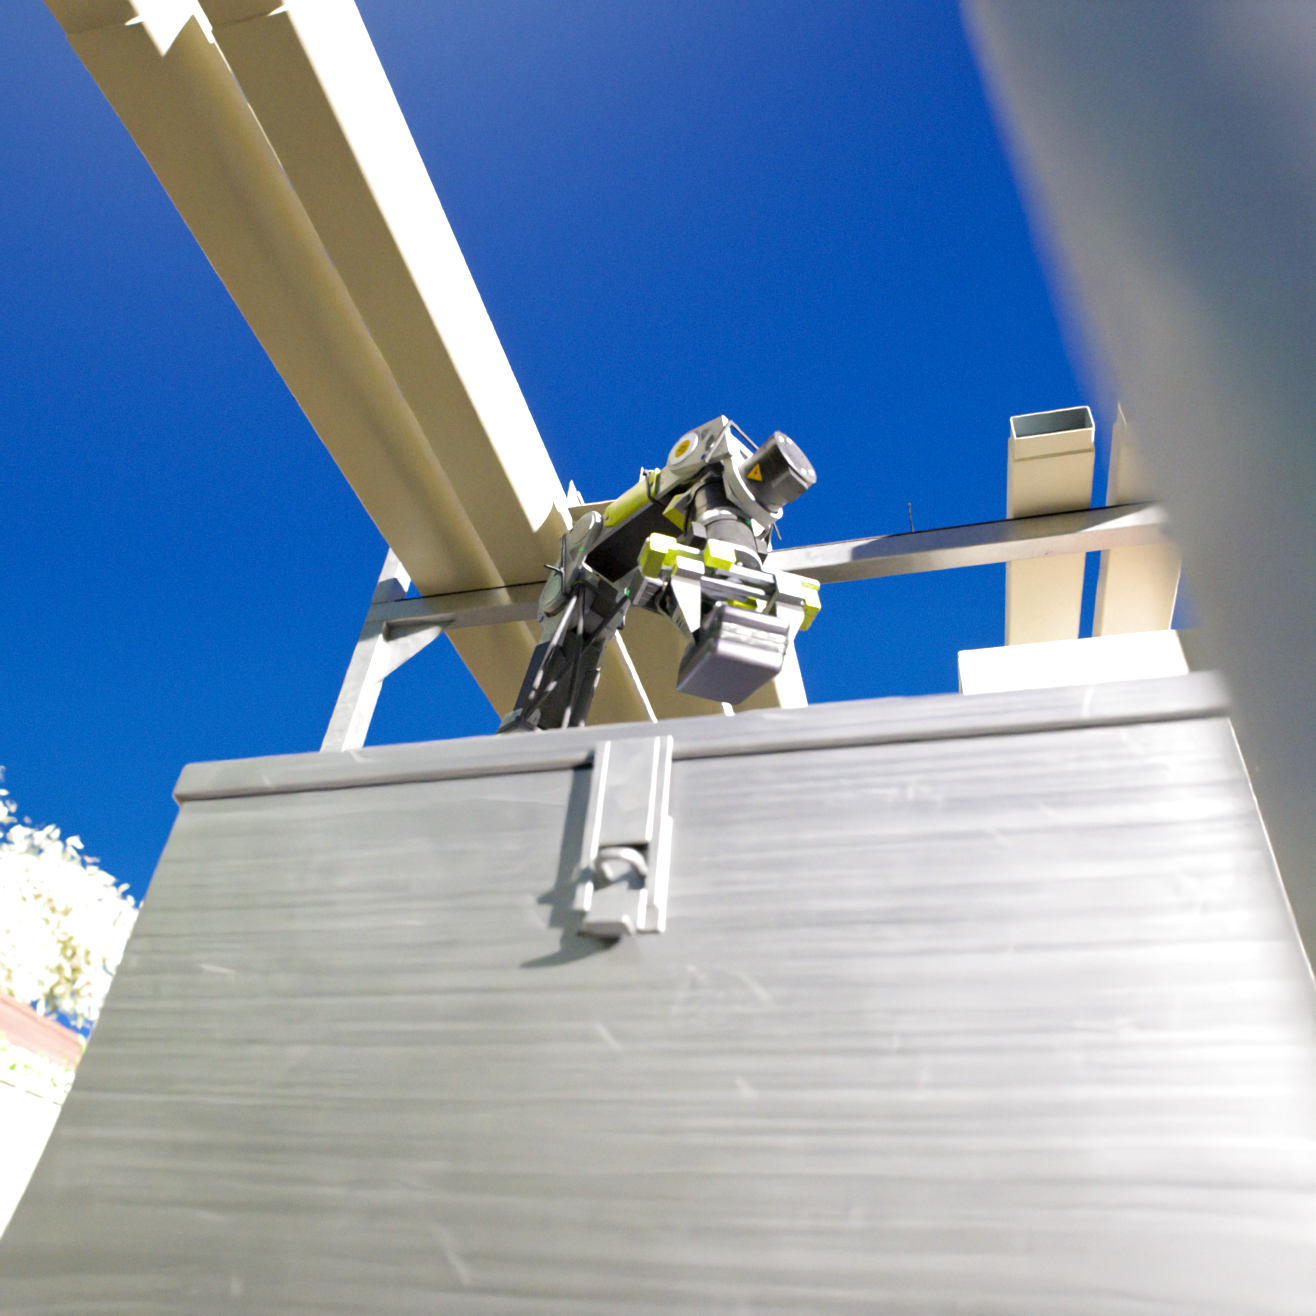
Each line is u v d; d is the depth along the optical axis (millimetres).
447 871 602
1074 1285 397
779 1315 417
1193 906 478
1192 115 96
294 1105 533
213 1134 534
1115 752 539
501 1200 476
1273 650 69
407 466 1373
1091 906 491
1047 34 130
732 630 750
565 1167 478
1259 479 74
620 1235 453
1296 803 65
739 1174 456
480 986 549
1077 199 113
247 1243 493
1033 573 1430
